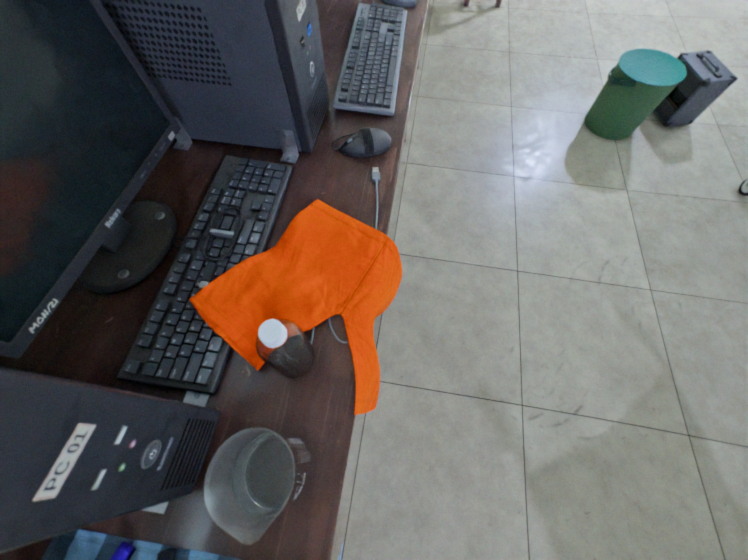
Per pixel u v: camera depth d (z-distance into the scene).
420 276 1.546
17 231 0.402
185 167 0.686
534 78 2.234
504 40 2.439
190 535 0.408
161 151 0.587
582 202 1.749
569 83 2.208
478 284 1.528
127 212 0.615
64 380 0.234
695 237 1.648
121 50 0.489
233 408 0.473
